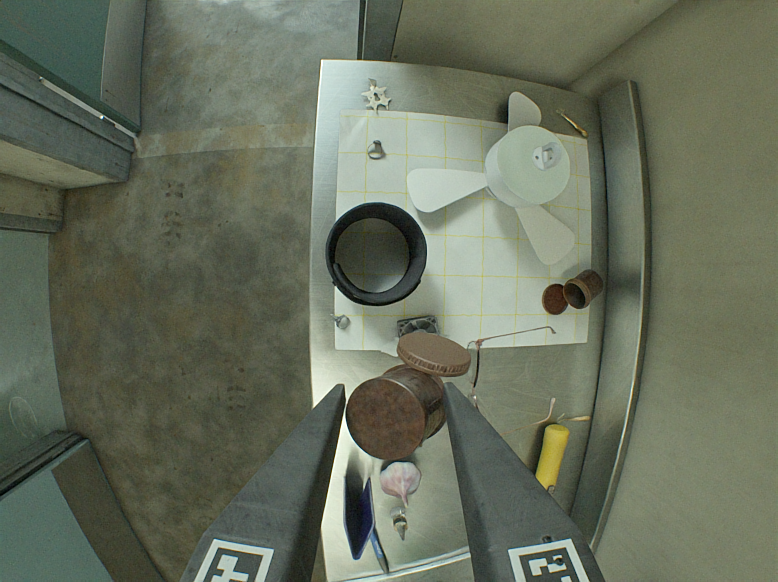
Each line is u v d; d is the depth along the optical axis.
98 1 0.771
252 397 1.323
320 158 0.426
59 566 0.770
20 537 0.671
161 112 1.195
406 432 0.153
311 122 1.276
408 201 0.441
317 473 0.110
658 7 0.295
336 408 0.152
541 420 0.486
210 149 1.237
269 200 1.281
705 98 0.277
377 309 0.446
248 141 1.253
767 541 0.178
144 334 1.254
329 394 0.164
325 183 0.429
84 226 1.186
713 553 0.233
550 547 0.071
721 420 0.272
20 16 0.463
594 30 0.383
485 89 0.443
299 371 1.337
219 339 1.294
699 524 0.265
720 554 0.224
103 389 1.242
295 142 1.275
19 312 1.158
